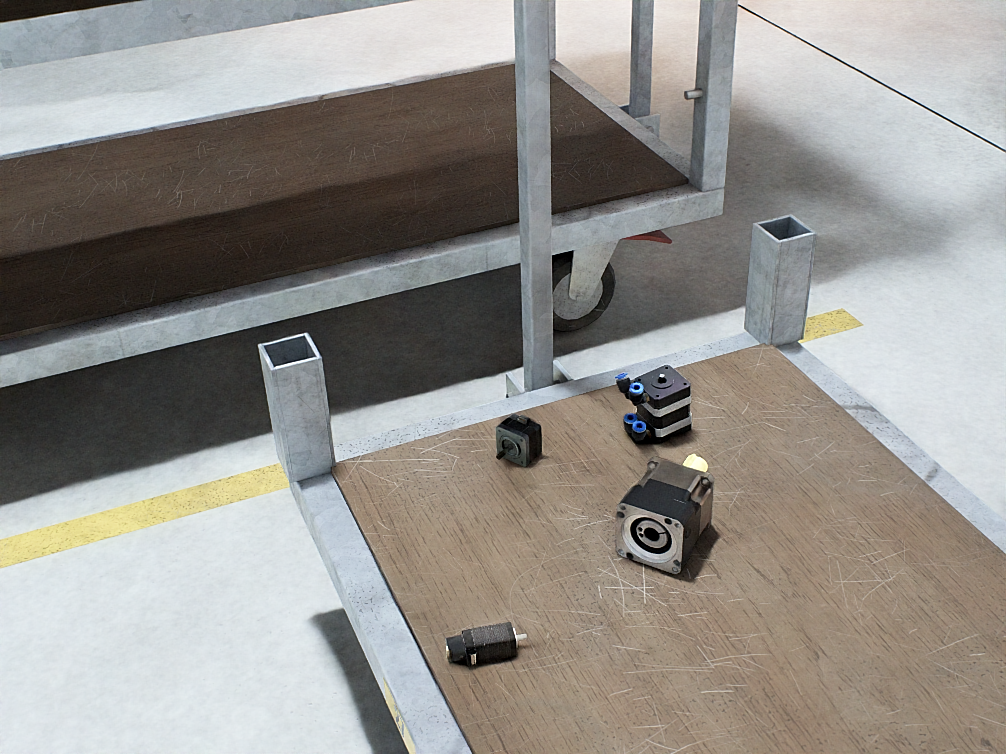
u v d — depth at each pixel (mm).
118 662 1290
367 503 1165
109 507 1491
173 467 1549
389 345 1756
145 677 1272
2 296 1495
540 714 957
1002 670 977
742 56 2600
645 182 1685
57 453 1580
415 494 1173
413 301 1850
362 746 1193
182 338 1476
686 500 1069
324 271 1530
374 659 1030
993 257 1899
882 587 1055
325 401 1168
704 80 1589
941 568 1071
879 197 2070
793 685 972
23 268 1548
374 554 1110
